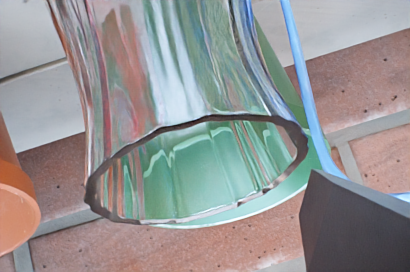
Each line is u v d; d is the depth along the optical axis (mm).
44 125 636
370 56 659
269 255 611
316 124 281
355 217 149
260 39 539
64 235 644
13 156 503
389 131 635
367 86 649
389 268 136
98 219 646
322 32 622
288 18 295
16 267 644
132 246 632
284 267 609
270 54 536
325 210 160
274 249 612
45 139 653
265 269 611
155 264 623
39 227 654
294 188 568
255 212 579
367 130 639
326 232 159
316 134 279
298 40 295
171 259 623
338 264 153
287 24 294
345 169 630
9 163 483
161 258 624
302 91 285
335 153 633
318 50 641
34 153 677
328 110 647
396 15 626
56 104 618
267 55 531
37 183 667
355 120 641
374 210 142
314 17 604
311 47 635
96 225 643
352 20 618
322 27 617
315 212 166
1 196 544
